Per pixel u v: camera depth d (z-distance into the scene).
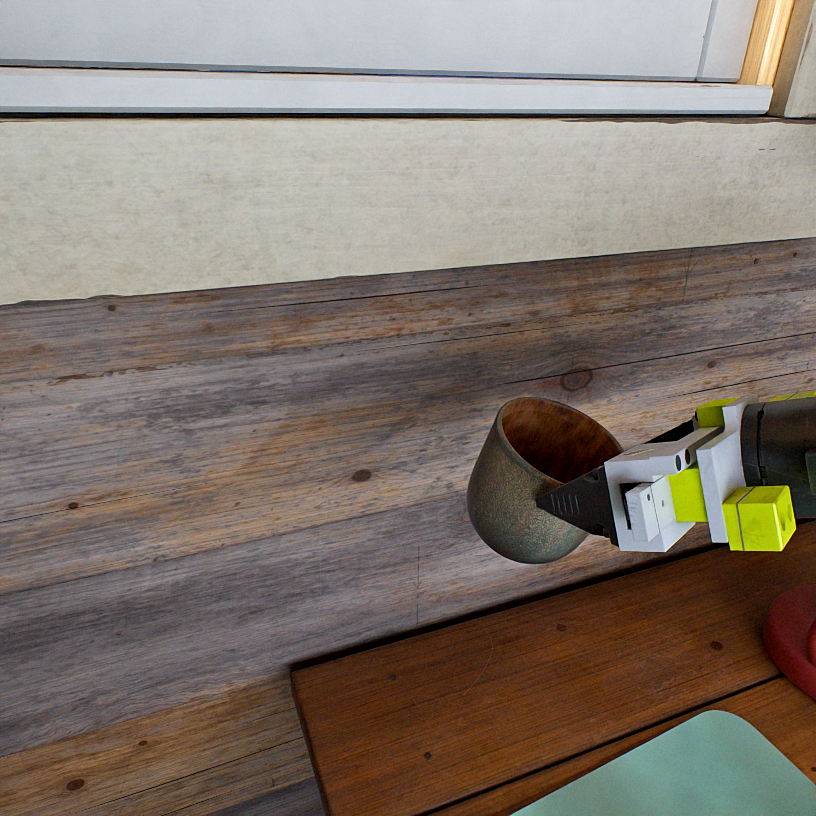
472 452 0.575
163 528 0.493
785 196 0.544
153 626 0.533
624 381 0.608
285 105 0.377
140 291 0.389
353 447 0.527
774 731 0.547
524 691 0.576
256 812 0.691
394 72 0.425
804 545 0.765
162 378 0.447
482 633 0.633
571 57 0.463
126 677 0.544
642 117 0.478
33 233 0.355
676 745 0.530
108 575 0.500
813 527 0.796
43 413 0.428
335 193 0.406
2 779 0.548
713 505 0.275
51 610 0.494
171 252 0.386
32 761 0.551
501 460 0.372
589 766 0.515
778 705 0.570
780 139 0.516
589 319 0.564
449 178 0.429
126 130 0.350
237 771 0.646
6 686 0.506
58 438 0.438
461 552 0.629
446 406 0.545
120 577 0.505
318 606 0.590
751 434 0.305
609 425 0.624
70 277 0.371
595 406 0.607
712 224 0.529
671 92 0.466
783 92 0.507
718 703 0.570
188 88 0.356
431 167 0.421
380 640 0.636
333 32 0.400
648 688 0.582
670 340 0.609
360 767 0.510
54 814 0.583
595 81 0.444
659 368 0.618
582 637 0.632
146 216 0.372
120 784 0.597
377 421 0.525
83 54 0.359
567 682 0.585
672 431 0.393
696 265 0.574
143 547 0.493
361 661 0.600
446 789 0.496
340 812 0.479
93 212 0.361
